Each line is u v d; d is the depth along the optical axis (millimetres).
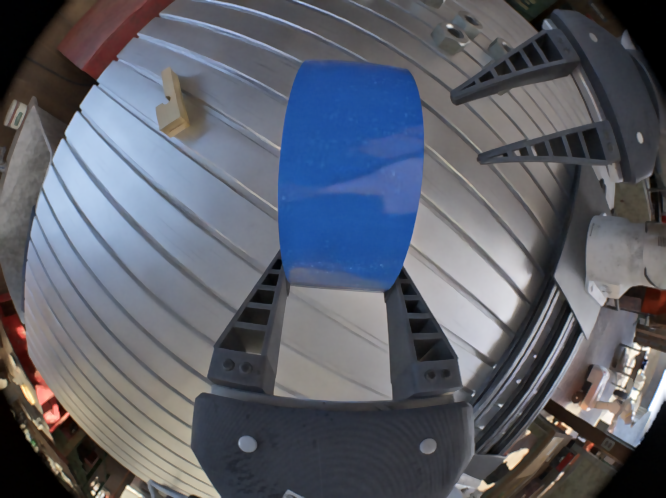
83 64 190
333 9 251
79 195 218
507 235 293
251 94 247
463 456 51
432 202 278
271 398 75
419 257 290
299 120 76
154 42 228
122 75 215
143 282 242
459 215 282
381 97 77
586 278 285
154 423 246
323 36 252
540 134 300
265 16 244
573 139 69
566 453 458
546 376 329
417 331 107
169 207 242
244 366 74
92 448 748
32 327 192
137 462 236
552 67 58
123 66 213
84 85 423
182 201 244
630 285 187
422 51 269
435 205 279
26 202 345
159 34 218
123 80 216
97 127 226
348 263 97
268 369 81
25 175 294
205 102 241
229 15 233
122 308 243
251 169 252
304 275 106
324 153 77
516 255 297
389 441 57
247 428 56
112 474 970
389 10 260
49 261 209
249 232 255
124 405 236
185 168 242
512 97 296
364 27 258
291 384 267
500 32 288
